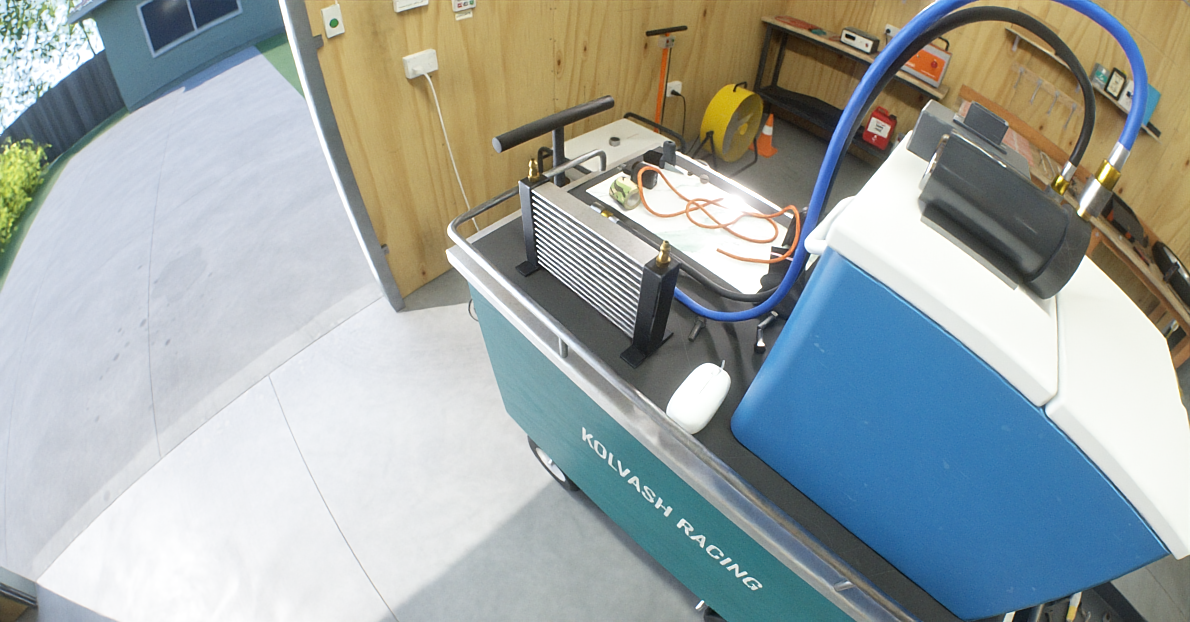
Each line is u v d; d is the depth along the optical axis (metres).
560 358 0.640
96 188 2.952
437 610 1.125
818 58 2.857
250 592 1.026
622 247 0.545
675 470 0.558
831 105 2.888
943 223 0.303
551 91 1.842
